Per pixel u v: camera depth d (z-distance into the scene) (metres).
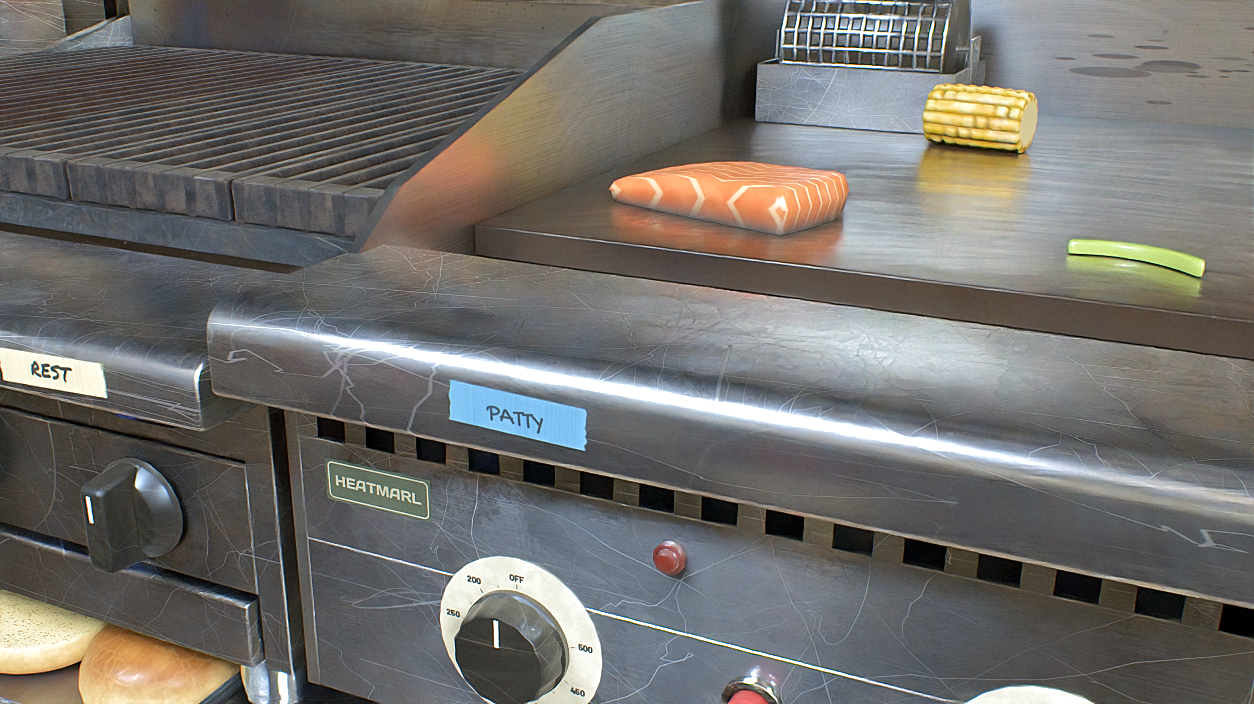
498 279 0.577
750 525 0.504
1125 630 0.450
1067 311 0.587
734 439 0.444
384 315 0.524
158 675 0.769
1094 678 0.461
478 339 0.495
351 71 1.328
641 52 0.890
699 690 0.540
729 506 0.564
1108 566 0.399
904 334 0.505
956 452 0.412
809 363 0.471
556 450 0.479
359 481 0.588
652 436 0.458
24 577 0.713
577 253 0.691
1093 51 1.106
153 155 0.864
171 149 0.880
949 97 0.956
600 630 0.554
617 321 0.518
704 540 0.516
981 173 0.869
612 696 0.562
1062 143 0.990
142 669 0.770
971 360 0.476
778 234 0.695
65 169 0.844
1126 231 0.710
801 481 0.437
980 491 0.410
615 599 0.545
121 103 1.097
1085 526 0.399
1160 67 1.087
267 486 0.616
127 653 0.778
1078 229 0.713
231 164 0.828
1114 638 0.453
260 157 0.853
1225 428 0.414
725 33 1.037
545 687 0.559
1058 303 0.587
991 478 0.407
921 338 0.500
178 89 1.189
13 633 0.824
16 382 0.604
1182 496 0.384
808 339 0.498
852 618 0.497
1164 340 0.572
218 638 0.656
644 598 0.538
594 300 0.546
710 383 0.452
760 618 0.516
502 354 0.484
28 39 1.625
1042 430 0.411
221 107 1.081
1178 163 0.912
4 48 1.649
